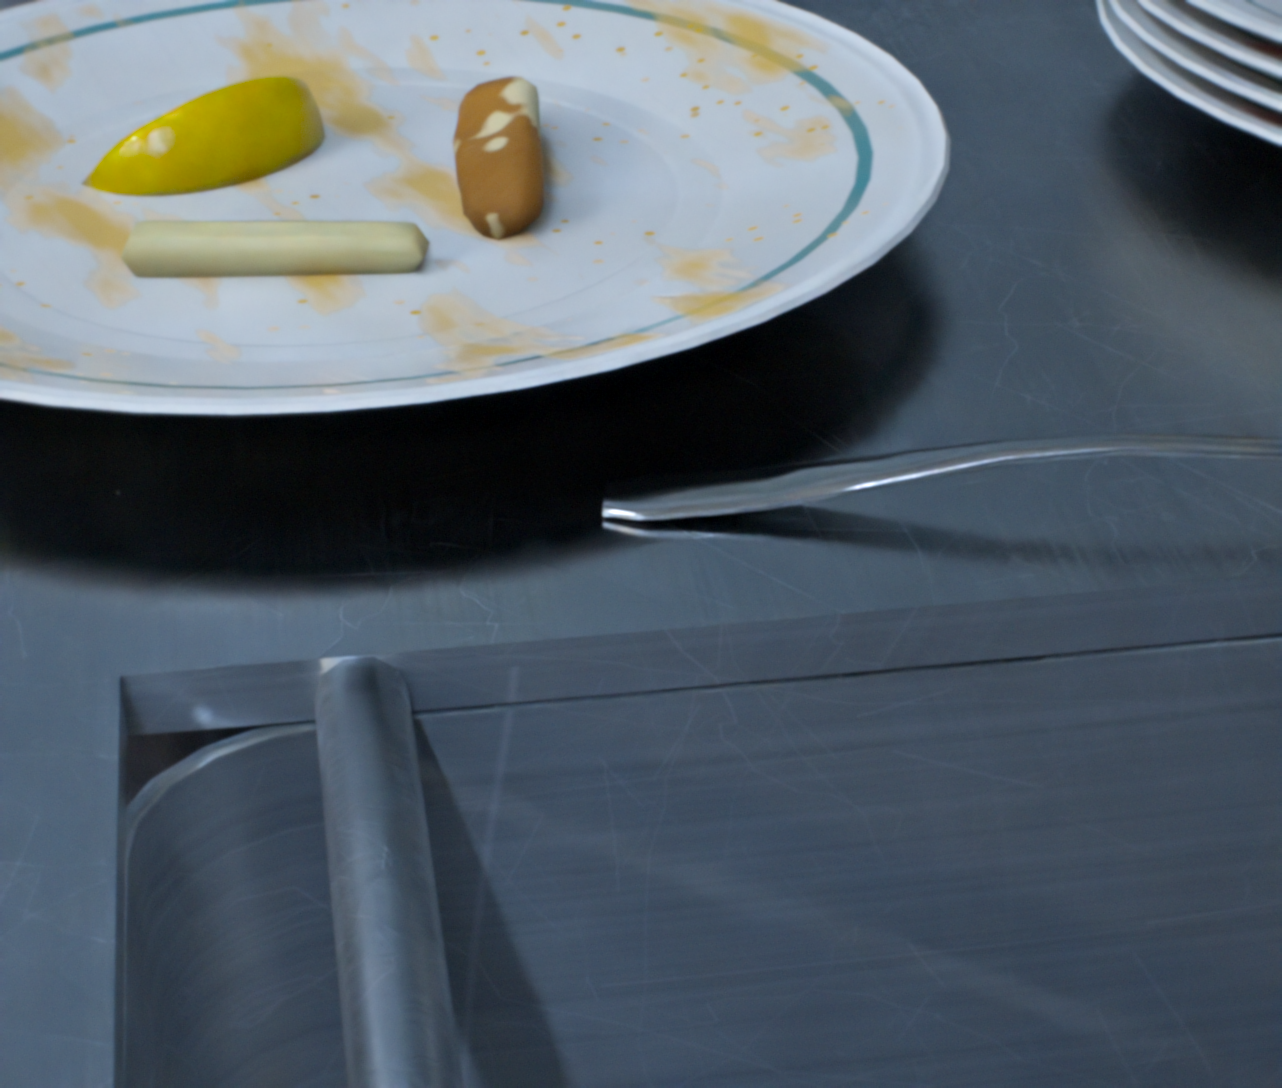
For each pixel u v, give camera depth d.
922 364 0.620
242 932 0.538
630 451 0.589
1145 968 0.576
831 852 0.555
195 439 0.598
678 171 0.697
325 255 0.648
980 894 0.563
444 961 0.458
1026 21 0.803
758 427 0.596
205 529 0.565
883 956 0.567
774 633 0.533
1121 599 0.539
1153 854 0.565
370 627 0.532
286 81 0.710
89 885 0.465
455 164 0.691
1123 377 0.613
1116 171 0.709
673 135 0.716
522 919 0.553
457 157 0.690
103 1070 0.425
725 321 0.593
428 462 0.587
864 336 0.632
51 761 0.496
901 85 0.705
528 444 0.592
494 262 0.655
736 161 0.697
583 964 0.559
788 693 0.539
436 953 0.454
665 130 0.719
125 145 0.691
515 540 0.558
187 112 0.692
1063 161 0.715
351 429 0.600
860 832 0.554
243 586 0.546
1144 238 0.674
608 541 0.557
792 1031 0.572
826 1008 0.570
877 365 0.620
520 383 0.569
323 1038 0.557
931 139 0.675
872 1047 0.576
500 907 0.551
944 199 0.696
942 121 0.682
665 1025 0.567
